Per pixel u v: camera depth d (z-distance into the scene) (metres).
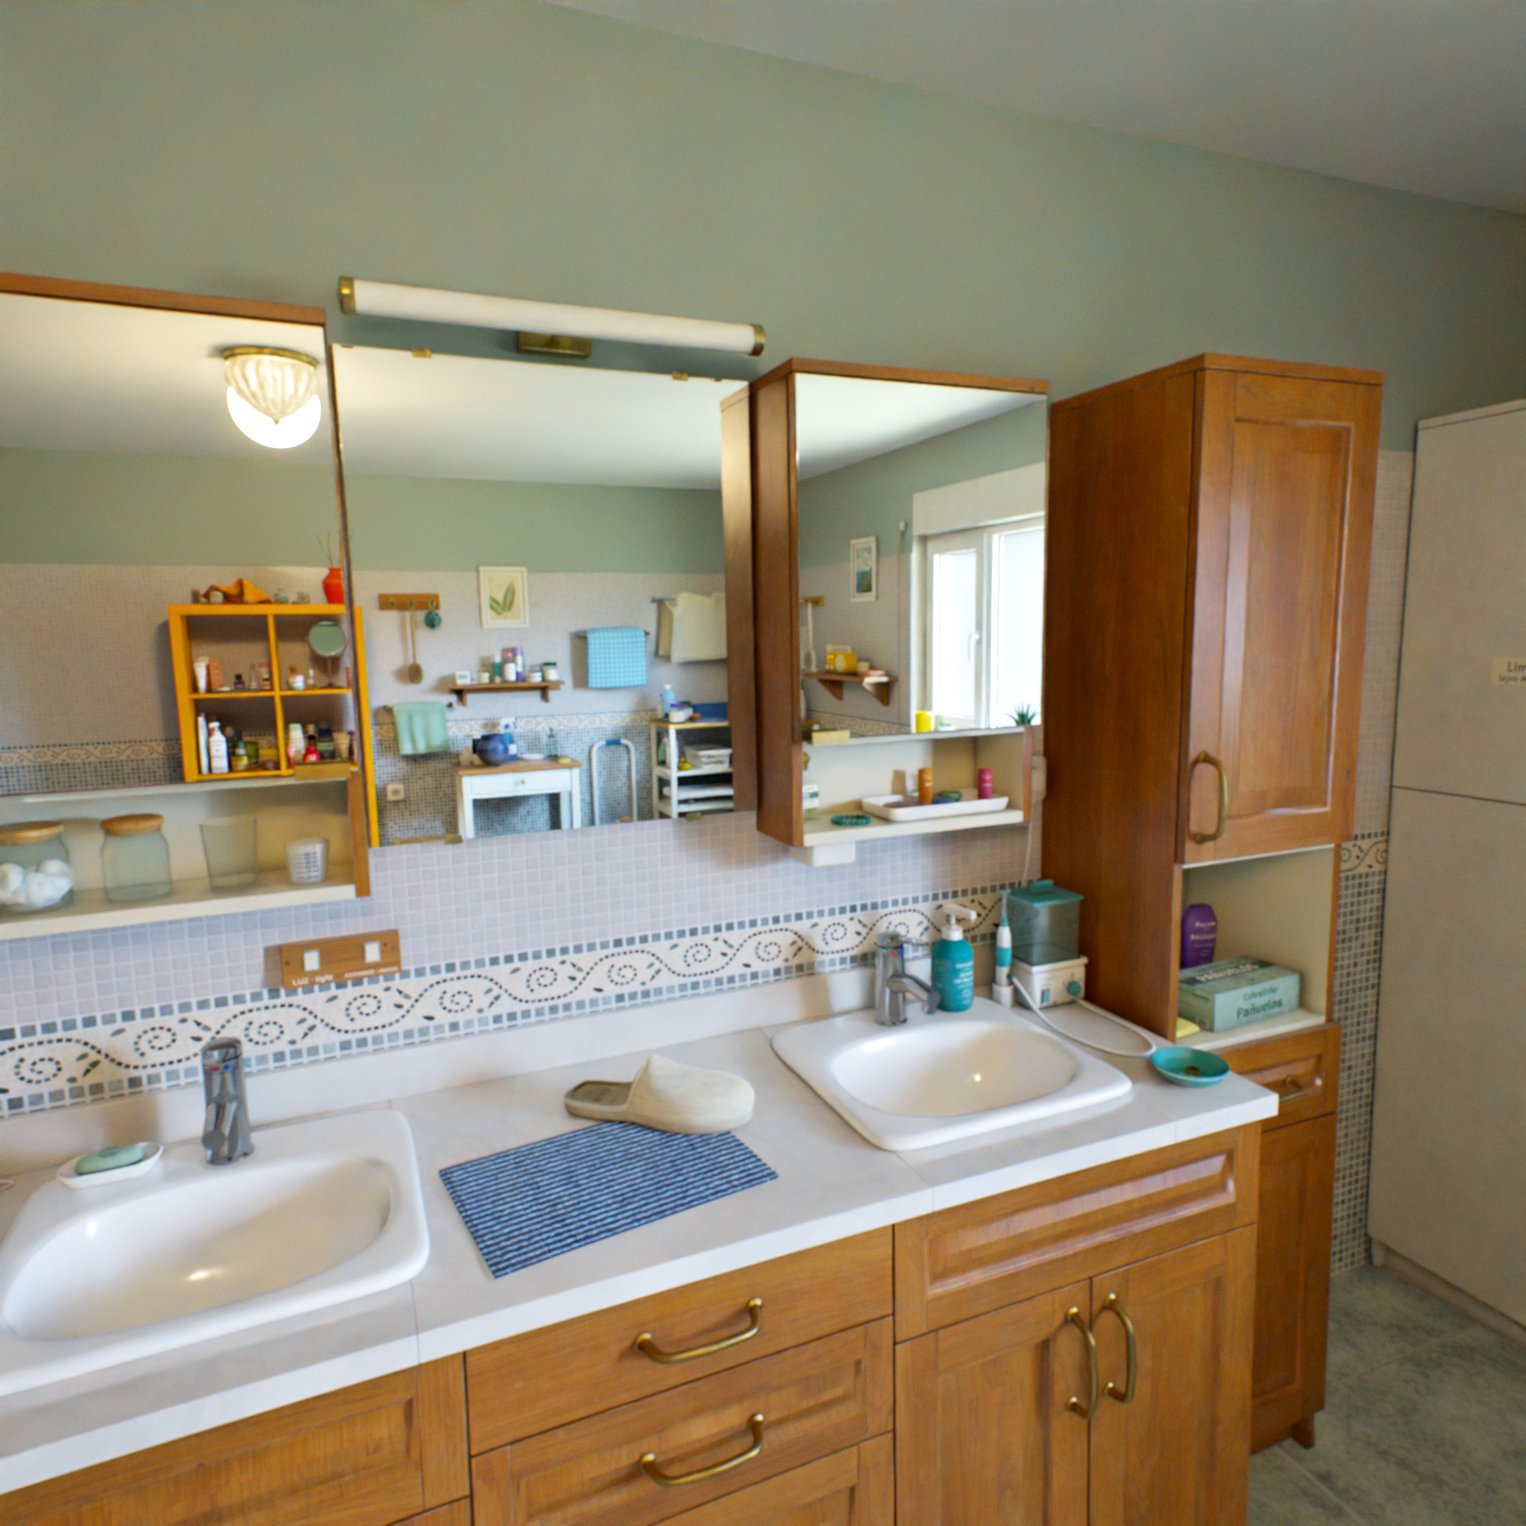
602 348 1.449
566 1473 1.060
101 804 1.258
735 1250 1.080
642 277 1.460
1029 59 1.528
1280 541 1.552
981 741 1.751
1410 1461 1.841
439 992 1.455
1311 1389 1.817
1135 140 1.773
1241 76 1.595
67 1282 1.105
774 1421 1.154
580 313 1.310
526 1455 1.033
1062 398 1.777
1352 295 2.022
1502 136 1.829
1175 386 1.503
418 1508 0.994
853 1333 1.180
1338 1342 2.133
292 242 1.282
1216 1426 1.457
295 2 1.256
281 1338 0.954
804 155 1.536
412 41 1.311
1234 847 1.590
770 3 1.379
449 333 1.366
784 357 1.561
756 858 1.634
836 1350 1.173
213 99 1.234
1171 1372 1.406
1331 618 1.626
